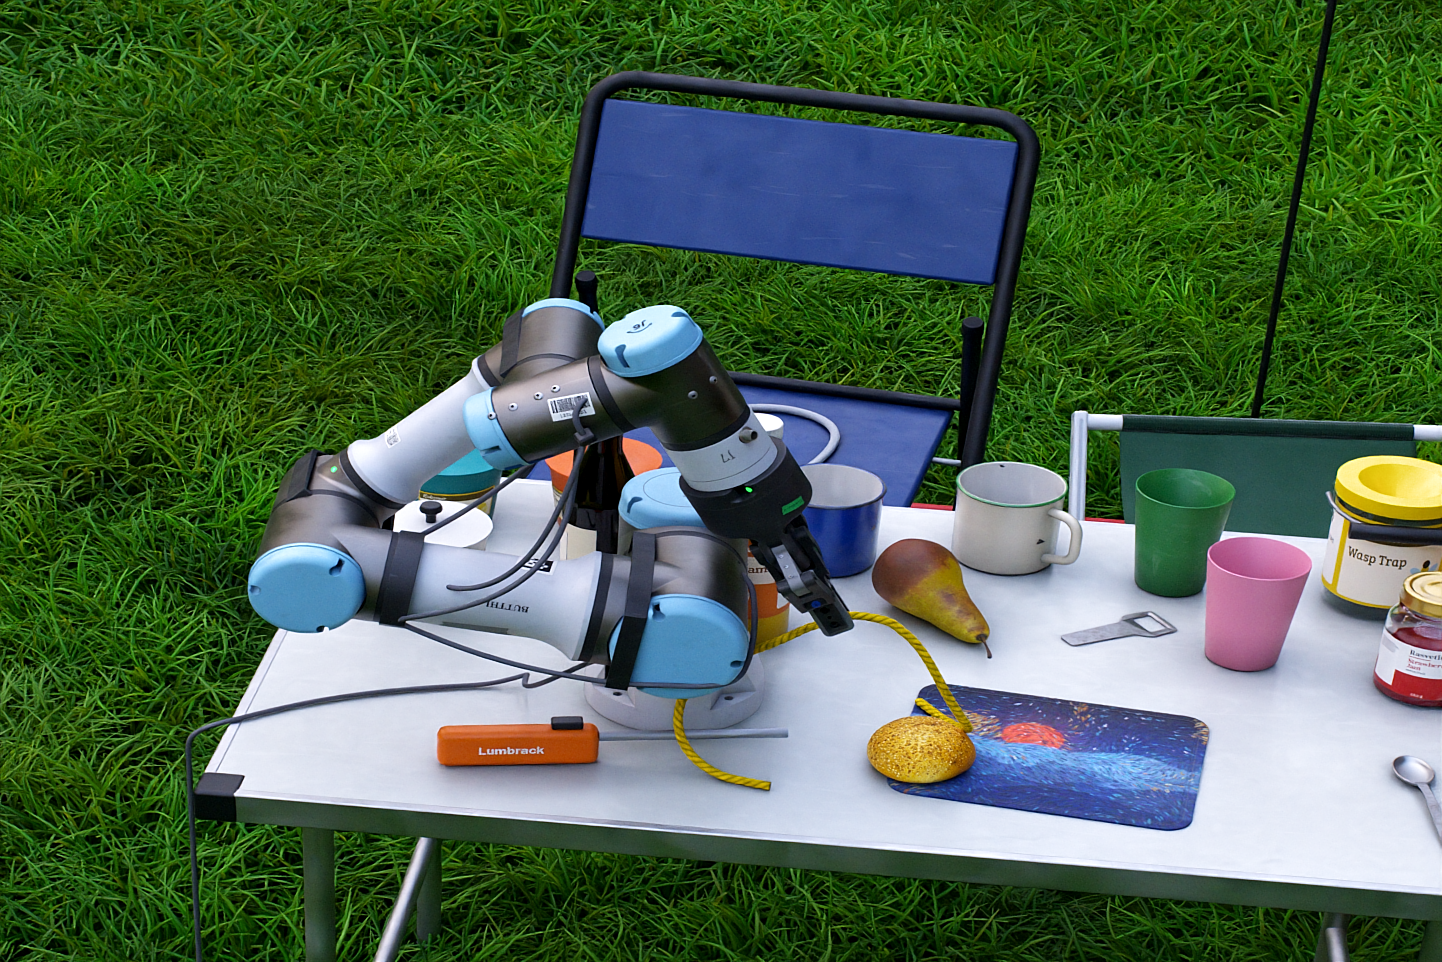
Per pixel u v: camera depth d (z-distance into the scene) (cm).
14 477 358.7
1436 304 434.1
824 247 290.1
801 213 290.3
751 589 205.8
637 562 201.6
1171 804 209.9
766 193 290.8
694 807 207.4
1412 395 401.9
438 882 272.0
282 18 533.9
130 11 536.8
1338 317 422.6
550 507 249.6
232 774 208.8
